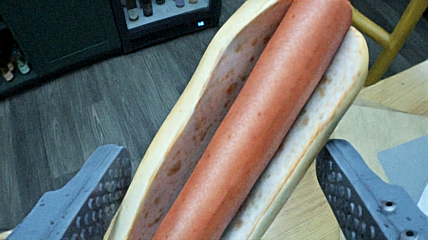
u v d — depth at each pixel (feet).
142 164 0.314
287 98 0.263
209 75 0.285
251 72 0.293
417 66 1.522
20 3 3.778
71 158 4.575
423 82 1.458
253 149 0.273
